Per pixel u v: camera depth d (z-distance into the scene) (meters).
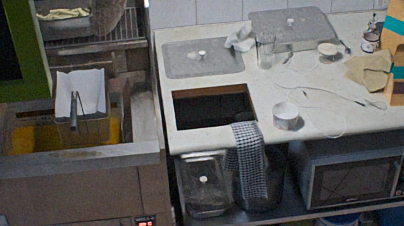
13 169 2.294
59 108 2.441
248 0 2.860
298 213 2.665
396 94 2.423
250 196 2.486
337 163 2.504
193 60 2.714
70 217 2.509
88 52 2.584
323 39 2.693
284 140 2.351
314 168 2.505
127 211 2.526
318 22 2.797
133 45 2.591
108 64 2.663
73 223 2.534
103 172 2.374
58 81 2.530
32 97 0.830
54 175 2.354
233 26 2.904
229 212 2.683
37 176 2.347
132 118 2.474
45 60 0.814
